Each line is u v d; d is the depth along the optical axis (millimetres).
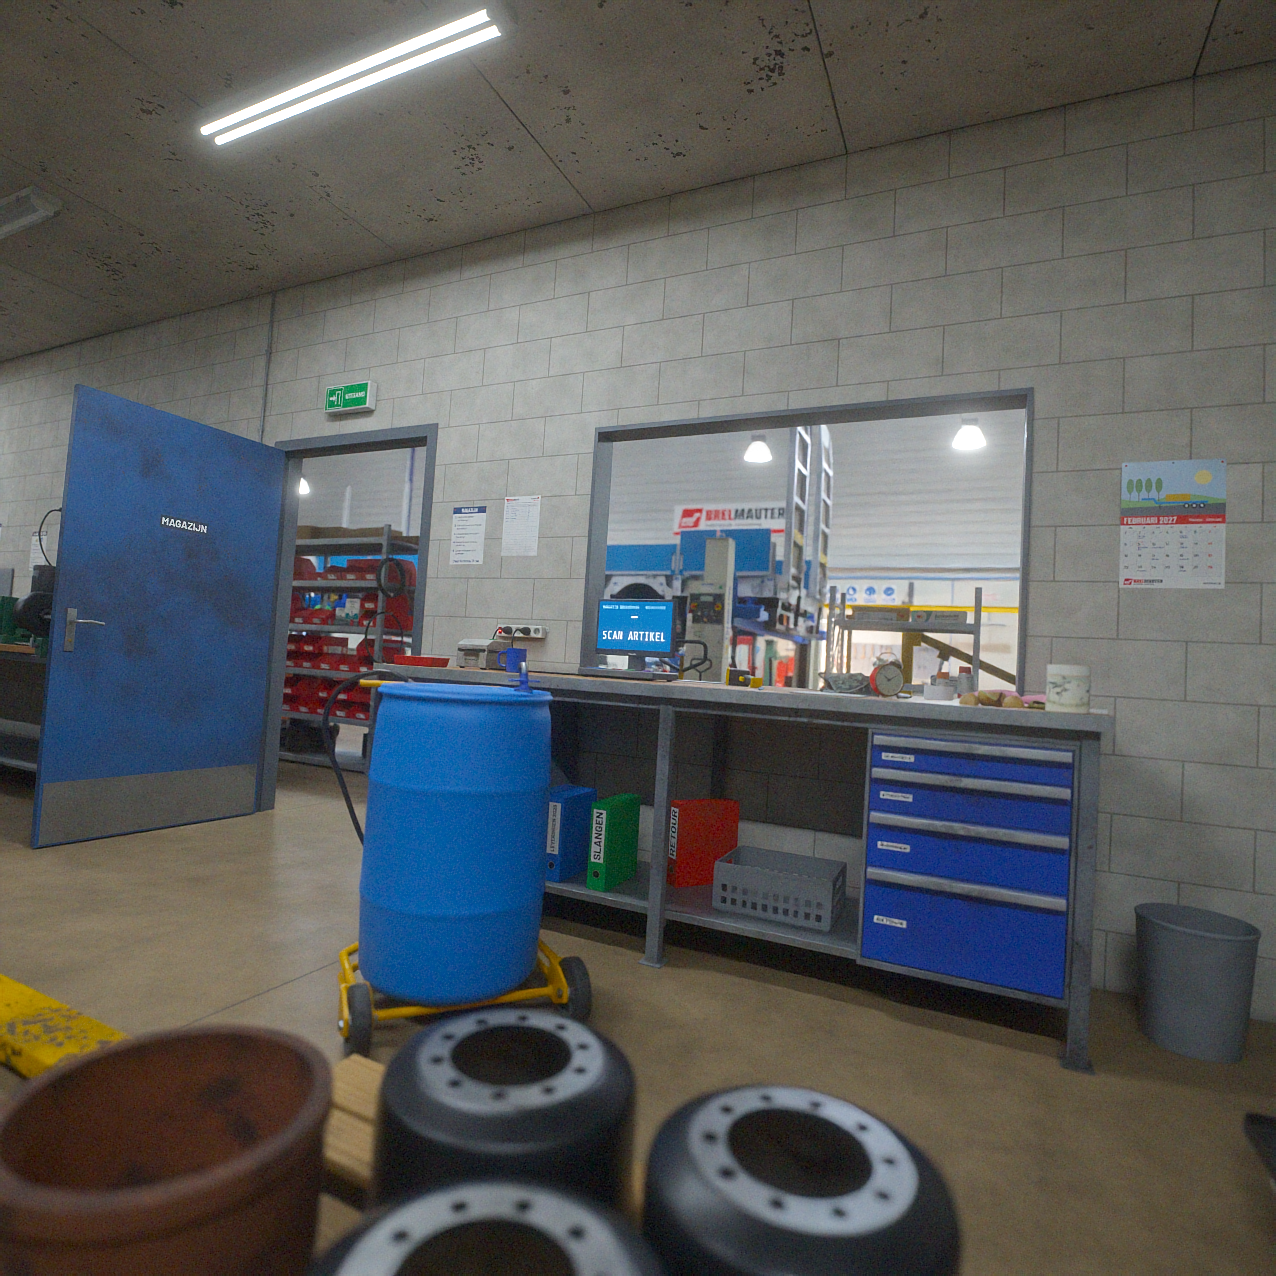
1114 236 2610
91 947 2312
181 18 2555
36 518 5577
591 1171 973
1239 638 2379
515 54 2646
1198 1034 2016
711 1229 808
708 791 3124
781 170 3172
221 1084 1125
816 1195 1087
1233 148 2469
